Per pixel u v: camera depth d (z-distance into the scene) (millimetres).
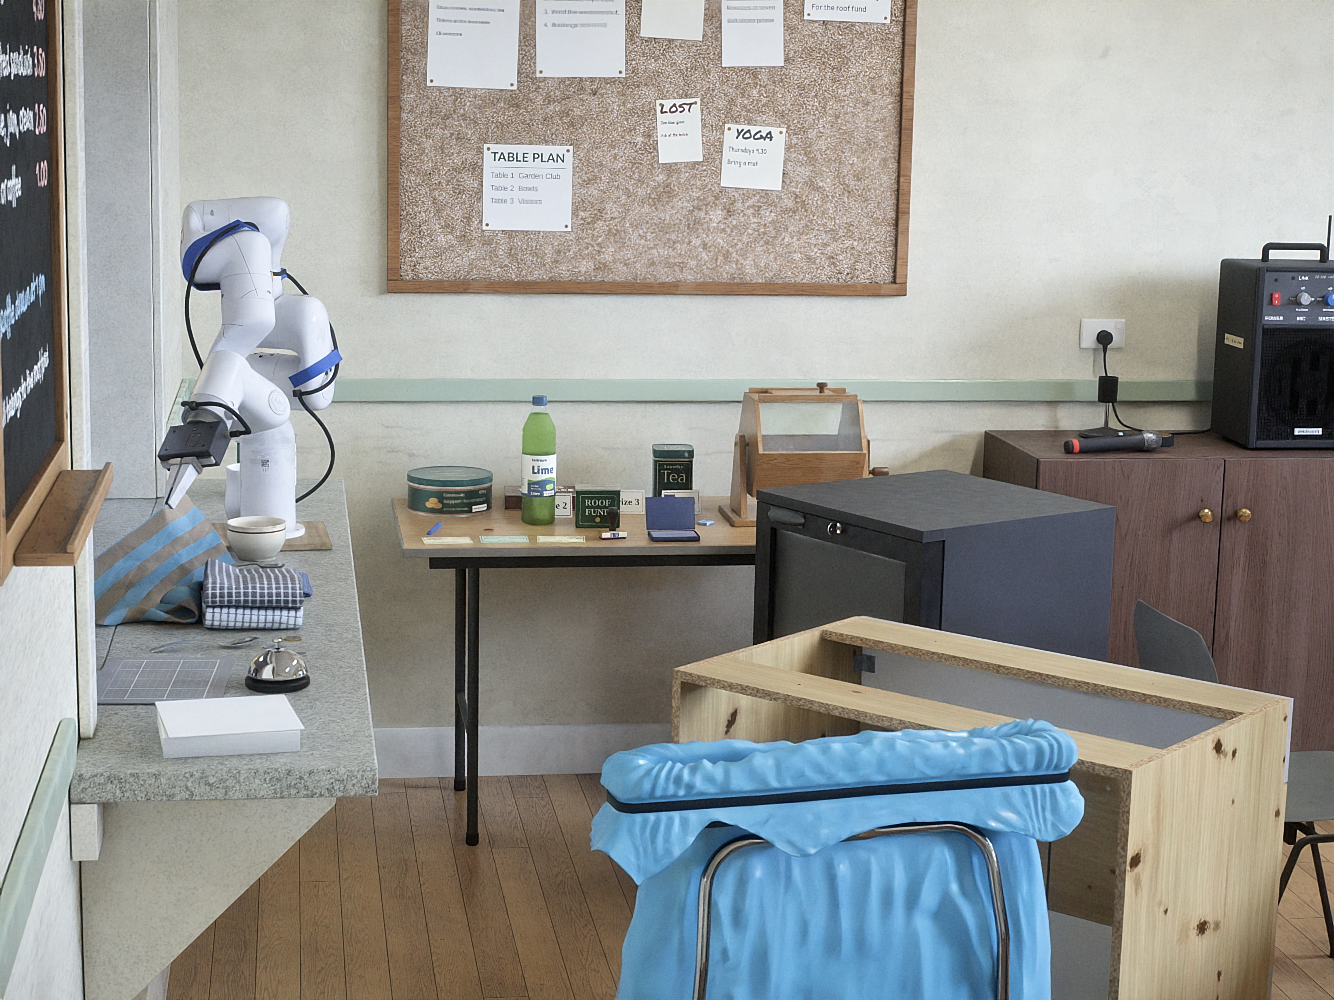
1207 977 3458
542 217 5574
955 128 5703
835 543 4674
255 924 4758
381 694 5739
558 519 5402
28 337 2250
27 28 2246
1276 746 3543
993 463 5753
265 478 4027
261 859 2887
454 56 5474
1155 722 3713
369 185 5513
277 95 5443
